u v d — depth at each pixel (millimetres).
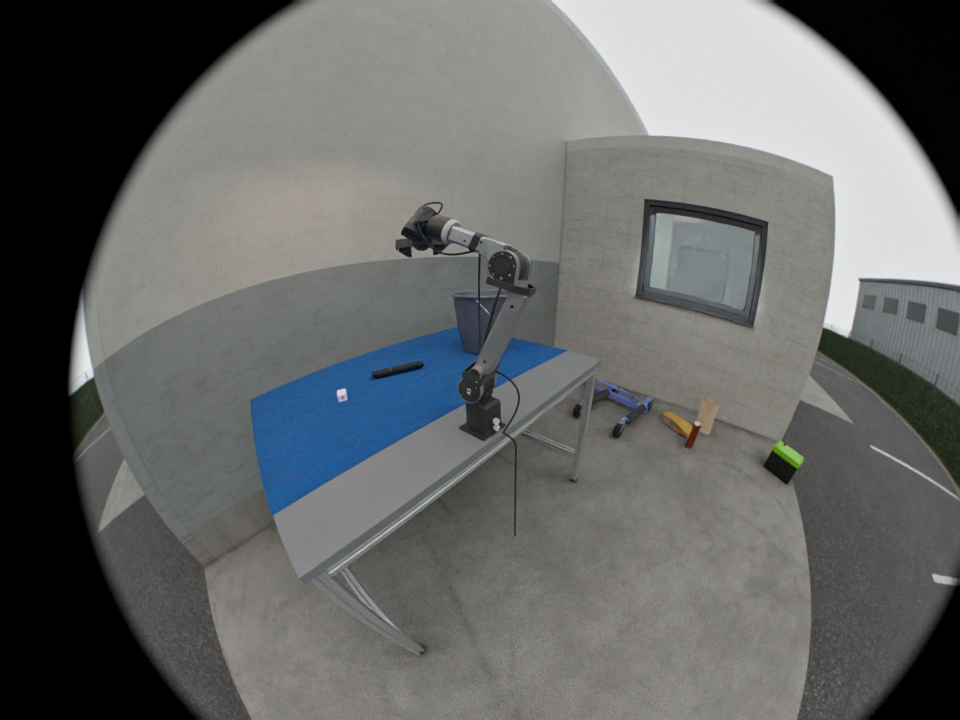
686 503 1389
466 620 806
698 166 1467
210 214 317
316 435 587
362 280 1156
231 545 676
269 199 544
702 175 1493
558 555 1123
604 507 1394
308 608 644
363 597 652
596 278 2535
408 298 1444
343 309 1124
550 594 941
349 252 1028
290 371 965
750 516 1225
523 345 1356
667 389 2536
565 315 2906
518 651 706
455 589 928
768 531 1092
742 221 1513
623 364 2729
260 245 618
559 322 2983
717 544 1096
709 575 940
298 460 490
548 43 1014
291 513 359
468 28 528
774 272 1497
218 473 650
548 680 598
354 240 1021
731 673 465
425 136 1000
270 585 642
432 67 676
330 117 520
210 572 467
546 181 2030
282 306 833
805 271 1292
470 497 1421
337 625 634
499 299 1063
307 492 415
